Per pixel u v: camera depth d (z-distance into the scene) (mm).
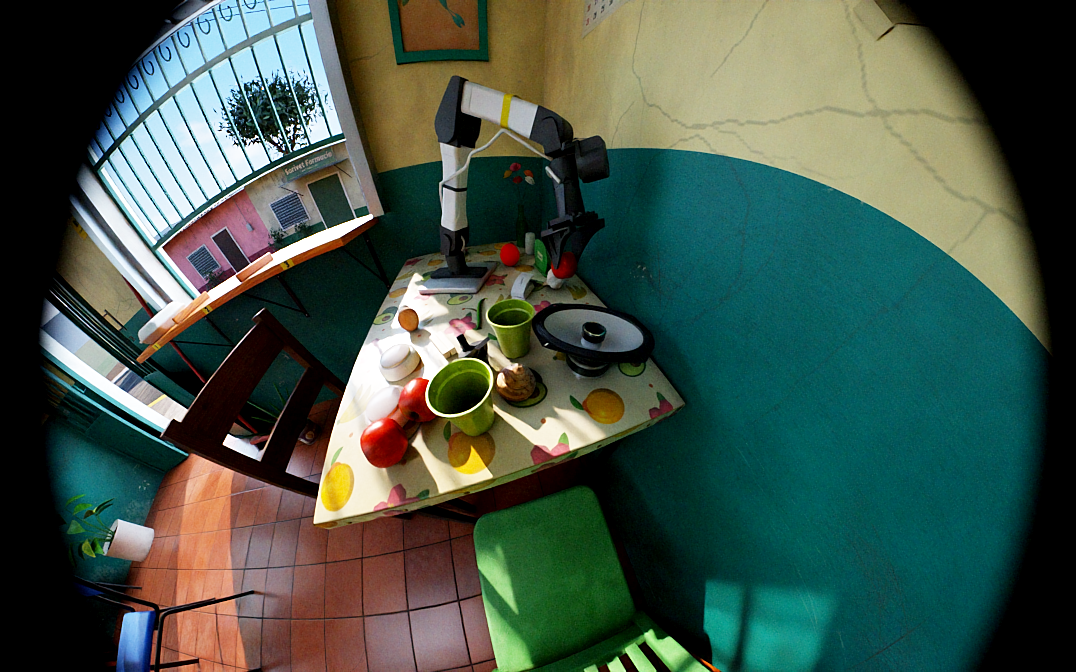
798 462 173
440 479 248
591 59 252
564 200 328
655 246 336
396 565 666
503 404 326
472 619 594
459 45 291
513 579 408
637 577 705
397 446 229
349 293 766
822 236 105
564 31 258
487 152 602
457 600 629
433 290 535
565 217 338
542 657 309
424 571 674
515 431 299
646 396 353
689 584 401
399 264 794
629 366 397
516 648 318
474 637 555
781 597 177
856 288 90
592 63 256
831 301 116
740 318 226
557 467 1004
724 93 118
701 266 261
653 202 302
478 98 224
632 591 682
